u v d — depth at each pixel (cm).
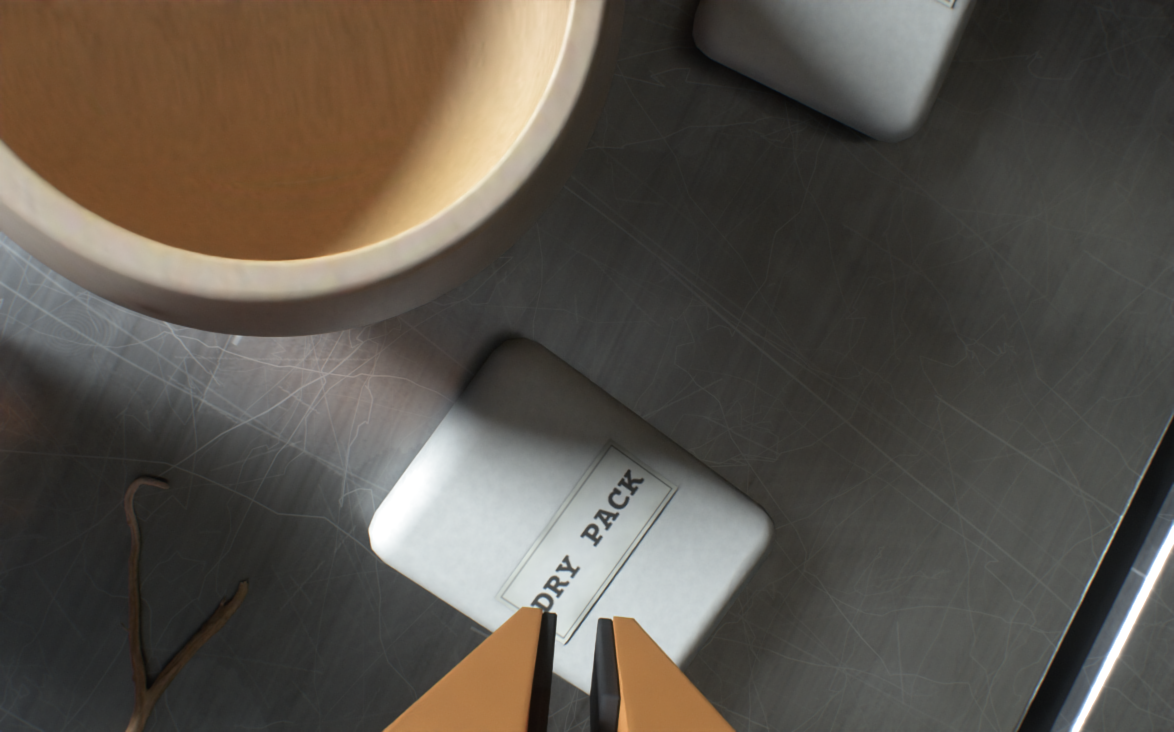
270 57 21.4
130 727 23.0
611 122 24.0
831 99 23.5
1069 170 26.3
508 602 23.0
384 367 23.6
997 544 27.1
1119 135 26.5
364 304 16.4
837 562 26.3
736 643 26.0
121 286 15.6
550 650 13.3
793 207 25.0
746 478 25.6
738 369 25.2
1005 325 26.5
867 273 25.6
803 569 26.1
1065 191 26.4
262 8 21.3
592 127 17.3
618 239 24.3
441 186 20.2
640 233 24.4
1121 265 26.9
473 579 22.9
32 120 18.2
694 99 24.3
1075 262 26.6
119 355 22.5
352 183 21.0
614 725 11.8
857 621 26.6
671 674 12.5
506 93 20.1
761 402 25.4
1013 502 27.1
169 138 20.4
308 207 20.7
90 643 23.1
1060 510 27.4
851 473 26.1
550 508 23.0
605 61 16.5
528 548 23.0
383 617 24.2
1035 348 26.7
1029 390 26.8
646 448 23.4
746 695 26.2
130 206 19.0
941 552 26.8
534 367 22.7
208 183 20.4
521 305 24.0
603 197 24.1
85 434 22.5
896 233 25.6
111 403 22.6
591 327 24.4
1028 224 26.3
